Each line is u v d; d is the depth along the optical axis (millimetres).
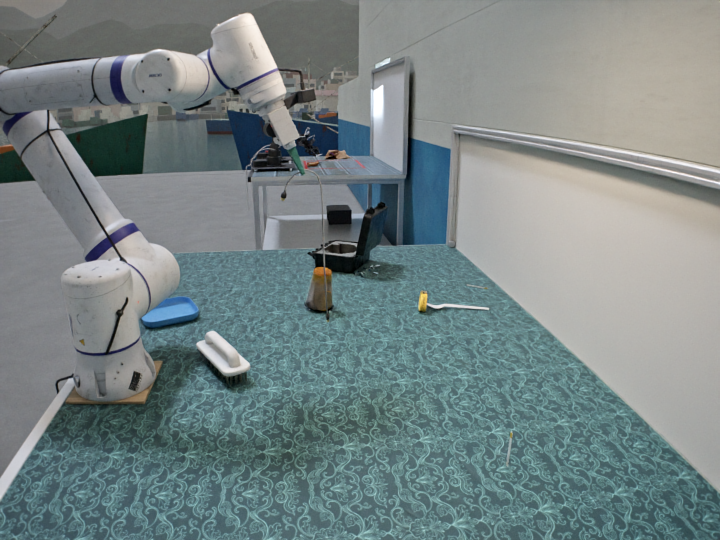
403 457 914
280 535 724
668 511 735
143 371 1094
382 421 1026
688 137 1073
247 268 1987
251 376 1191
